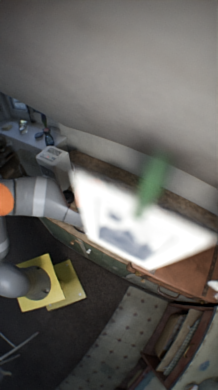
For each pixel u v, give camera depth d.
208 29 0.053
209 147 0.332
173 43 0.095
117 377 0.788
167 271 0.604
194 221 0.912
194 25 0.057
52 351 0.938
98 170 1.111
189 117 0.250
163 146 0.559
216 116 0.192
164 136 0.440
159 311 1.242
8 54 0.176
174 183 0.975
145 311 1.249
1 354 0.763
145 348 0.985
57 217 0.469
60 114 0.700
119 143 0.948
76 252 1.582
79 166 1.127
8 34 0.108
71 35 0.124
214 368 0.323
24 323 1.079
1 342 0.868
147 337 1.080
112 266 1.170
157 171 0.088
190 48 0.091
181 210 0.955
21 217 1.765
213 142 0.291
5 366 0.664
